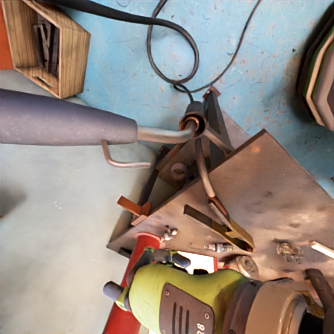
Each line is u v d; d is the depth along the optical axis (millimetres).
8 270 437
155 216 337
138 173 985
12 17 666
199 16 657
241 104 853
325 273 338
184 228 344
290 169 181
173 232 350
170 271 119
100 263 580
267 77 746
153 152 1227
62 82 801
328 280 358
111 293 169
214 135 224
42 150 694
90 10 307
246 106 854
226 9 626
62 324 440
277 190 208
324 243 265
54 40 763
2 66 803
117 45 796
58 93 862
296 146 943
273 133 921
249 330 65
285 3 582
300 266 342
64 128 91
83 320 469
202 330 86
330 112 584
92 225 640
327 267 318
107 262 596
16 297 418
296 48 656
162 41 743
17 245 476
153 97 937
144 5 672
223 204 255
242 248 307
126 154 1020
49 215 570
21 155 630
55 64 843
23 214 527
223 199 246
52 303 451
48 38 770
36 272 467
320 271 329
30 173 612
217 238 341
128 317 288
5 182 547
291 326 62
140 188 921
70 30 668
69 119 91
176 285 106
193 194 255
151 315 107
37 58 819
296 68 700
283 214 238
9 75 819
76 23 754
